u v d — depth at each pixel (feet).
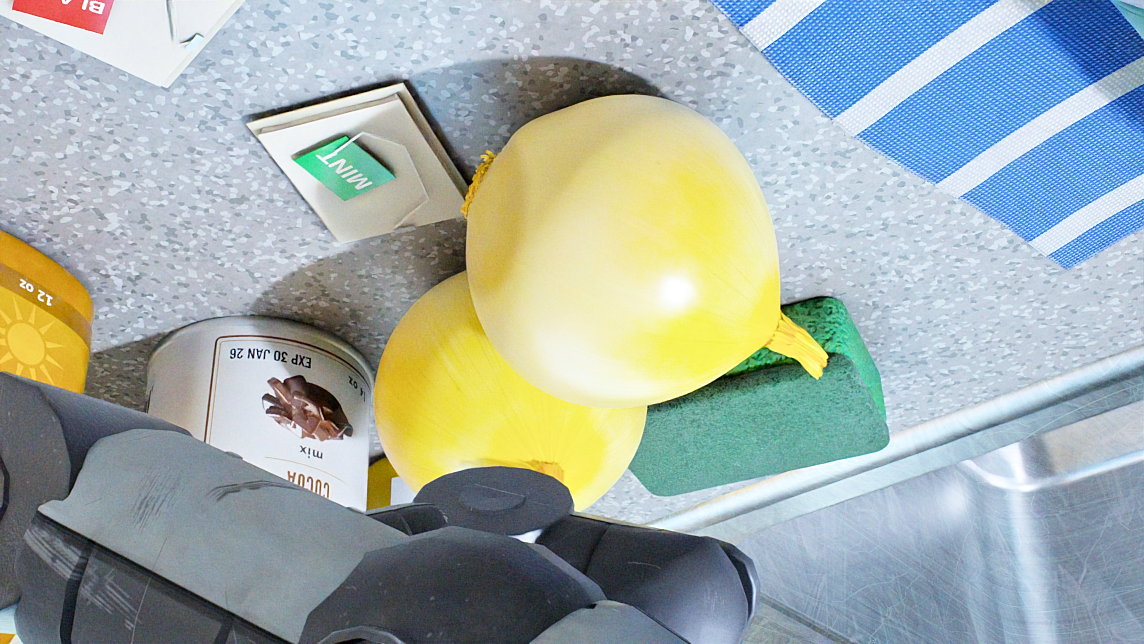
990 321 1.835
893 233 1.683
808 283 1.760
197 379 1.755
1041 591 3.321
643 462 1.890
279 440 1.714
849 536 2.811
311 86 1.465
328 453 1.745
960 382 1.952
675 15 1.397
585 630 0.479
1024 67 1.460
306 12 1.383
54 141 1.524
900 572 2.935
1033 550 3.364
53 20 1.346
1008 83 1.478
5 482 0.566
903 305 1.802
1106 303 1.808
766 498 2.184
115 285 1.734
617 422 1.590
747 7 1.383
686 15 1.397
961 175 1.592
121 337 1.824
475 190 1.429
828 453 1.881
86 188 1.587
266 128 1.495
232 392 1.736
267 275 1.724
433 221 1.614
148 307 1.772
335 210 1.595
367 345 1.850
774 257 1.406
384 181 1.545
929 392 1.972
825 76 1.462
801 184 1.607
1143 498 3.285
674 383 1.387
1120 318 1.836
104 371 1.887
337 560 0.518
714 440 1.847
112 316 1.786
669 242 1.312
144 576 0.529
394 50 1.427
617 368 1.353
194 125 1.509
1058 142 1.554
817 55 1.435
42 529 0.552
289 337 1.788
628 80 1.468
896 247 1.705
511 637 0.478
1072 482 3.396
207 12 1.353
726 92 1.485
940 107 1.505
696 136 1.363
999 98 1.496
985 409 1.993
